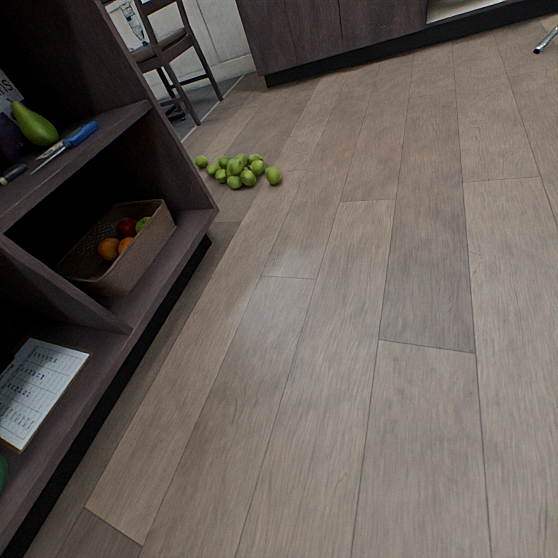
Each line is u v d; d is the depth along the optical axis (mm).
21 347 798
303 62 1756
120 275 762
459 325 589
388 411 531
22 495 520
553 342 518
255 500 509
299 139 1357
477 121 1007
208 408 647
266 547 464
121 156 894
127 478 605
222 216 1141
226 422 614
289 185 1129
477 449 459
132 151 862
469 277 648
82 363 680
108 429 694
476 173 848
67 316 743
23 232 996
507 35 1359
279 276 836
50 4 599
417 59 1514
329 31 1599
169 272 806
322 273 791
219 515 512
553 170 765
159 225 871
